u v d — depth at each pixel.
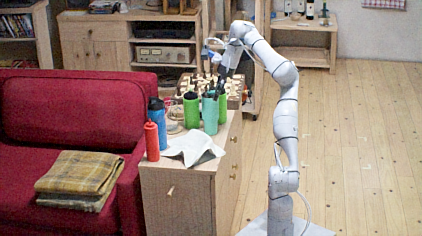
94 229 2.446
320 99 4.401
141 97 2.785
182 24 4.096
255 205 3.128
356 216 2.984
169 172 2.230
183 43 4.077
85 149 2.914
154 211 2.338
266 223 2.121
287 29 5.217
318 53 5.090
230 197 2.753
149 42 4.145
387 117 4.074
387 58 5.160
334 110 4.212
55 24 4.556
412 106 4.235
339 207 3.071
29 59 4.102
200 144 2.332
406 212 2.983
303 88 4.608
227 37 3.917
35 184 2.416
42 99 2.816
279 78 2.003
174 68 4.553
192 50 4.067
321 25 4.732
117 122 2.767
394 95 4.435
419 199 3.088
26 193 2.538
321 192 3.218
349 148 3.675
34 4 3.787
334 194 3.192
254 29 2.220
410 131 3.858
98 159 2.598
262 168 3.489
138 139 2.822
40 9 3.807
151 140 2.203
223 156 2.417
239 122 2.975
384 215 2.974
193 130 2.435
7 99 2.865
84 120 2.801
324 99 4.399
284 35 5.249
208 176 2.206
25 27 3.812
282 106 1.968
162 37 3.999
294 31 5.213
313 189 3.250
